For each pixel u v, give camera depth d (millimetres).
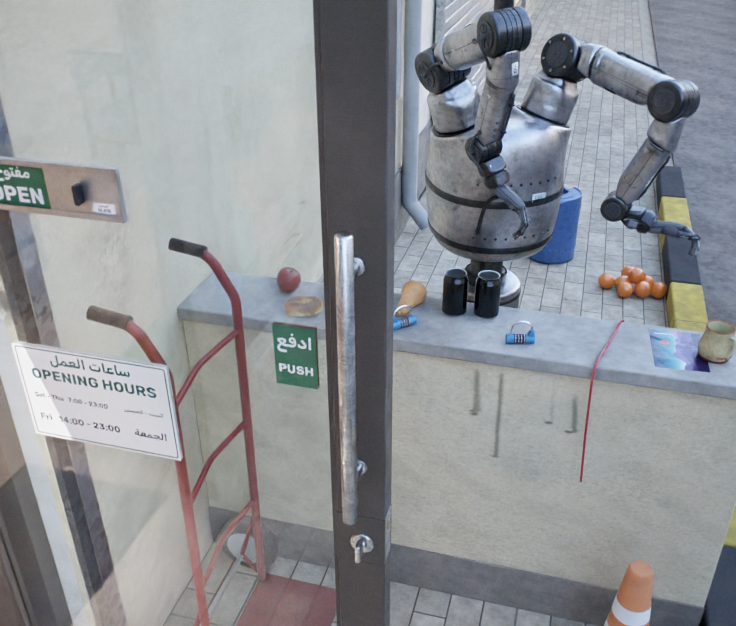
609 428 1977
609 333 2009
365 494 1299
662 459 1980
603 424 1976
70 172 1158
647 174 1966
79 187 1155
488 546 2287
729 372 1855
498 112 1804
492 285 2016
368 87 961
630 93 1935
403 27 4168
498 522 2231
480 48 1733
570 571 2249
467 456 2144
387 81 952
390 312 1140
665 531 2088
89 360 1345
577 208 4250
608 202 2043
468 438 2113
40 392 1418
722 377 1837
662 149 1918
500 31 1656
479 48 1756
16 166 1183
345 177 1028
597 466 2044
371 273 1088
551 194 2110
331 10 927
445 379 2038
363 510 1318
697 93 1873
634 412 1935
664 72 1904
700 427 1906
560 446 2044
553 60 2050
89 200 1173
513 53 1703
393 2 926
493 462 2130
